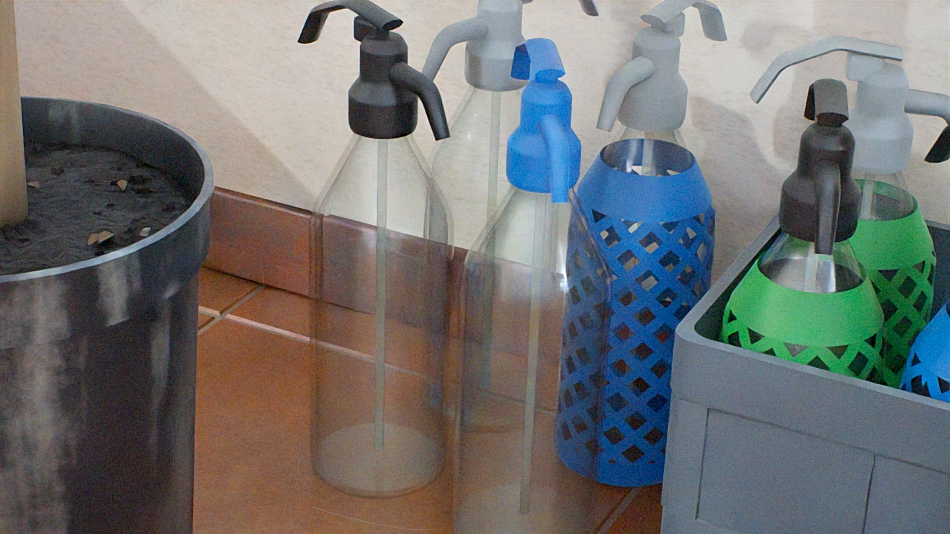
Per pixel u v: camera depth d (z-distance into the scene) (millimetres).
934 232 1186
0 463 989
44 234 1032
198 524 1211
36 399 976
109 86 1520
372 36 1138
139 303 983
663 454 1255
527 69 1144
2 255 1005
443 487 1260
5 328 943
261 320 1460
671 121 1172
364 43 1137
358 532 1209
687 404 1059
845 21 1206
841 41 1092
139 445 1035
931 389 1004
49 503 1011
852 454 1021
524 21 1316
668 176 1178
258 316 1466
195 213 1006
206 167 1058
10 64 992
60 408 985
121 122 1133
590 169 1209
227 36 1444
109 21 1493
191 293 1048
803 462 1039
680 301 1204
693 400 1054
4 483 996
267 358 1408
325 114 1430
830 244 984
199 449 1292
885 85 1092
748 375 1030
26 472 996
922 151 1216
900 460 1008
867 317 1038
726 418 1052
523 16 1315
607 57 1297
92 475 1018
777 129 1258
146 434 1037
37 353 963
